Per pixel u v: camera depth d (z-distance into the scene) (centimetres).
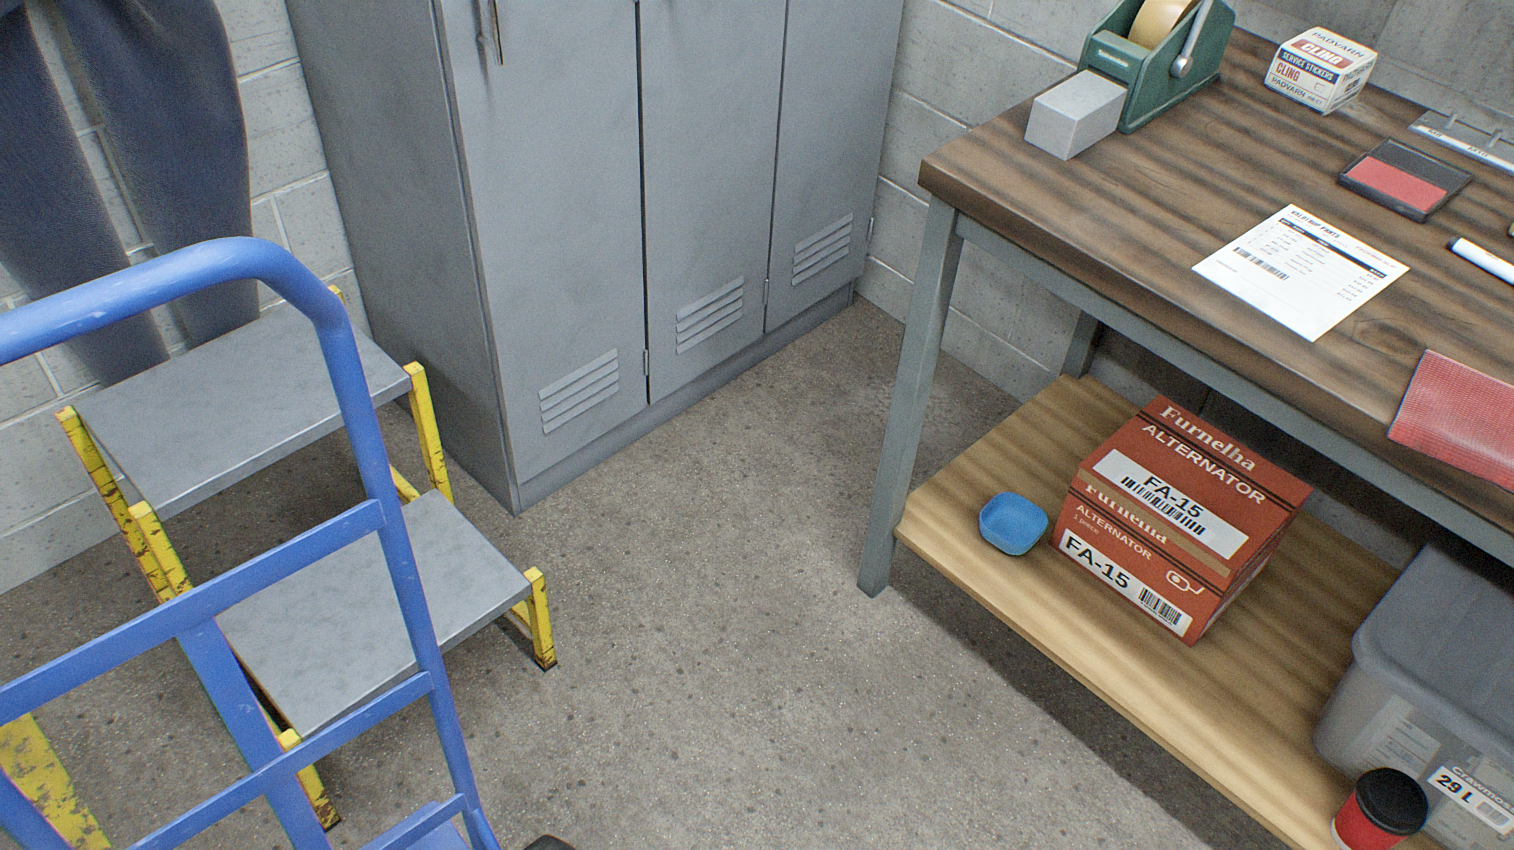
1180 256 129.1
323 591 169.3
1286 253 130.3
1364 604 185.5
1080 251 129.3
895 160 232.5
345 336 83.3
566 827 172.4
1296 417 123.0
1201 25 140.5
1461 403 114.1
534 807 174.3
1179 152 143.9
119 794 172.4
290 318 172.7
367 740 180.3
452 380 200.0
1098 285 129.8
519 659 191.7
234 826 169.9
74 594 195.8
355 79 167.2
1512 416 113.2
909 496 195.9
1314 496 198.7
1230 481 175.2
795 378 241.6
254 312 190.4
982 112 210.4
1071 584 185.0
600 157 172.5
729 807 175.9
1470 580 157.5
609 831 172.3
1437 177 142.4
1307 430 122.8
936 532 190.8
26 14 143.6
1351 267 129.1
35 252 157.4
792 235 221.7
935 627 200.5
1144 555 175.2
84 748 177.1
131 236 175.9
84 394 185.0
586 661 192.1
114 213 172.1
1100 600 183.1
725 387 238.6
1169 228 132.7
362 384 87.2
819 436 230.5
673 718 185.7
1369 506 191.8
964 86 210.5
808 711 187.9
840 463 225.8
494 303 173.7
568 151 167.1
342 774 176.3
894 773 181.3
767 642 196.6
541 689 188.0
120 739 178.4
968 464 201.7
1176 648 177.7
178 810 171.2
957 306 240.1
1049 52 194.3
